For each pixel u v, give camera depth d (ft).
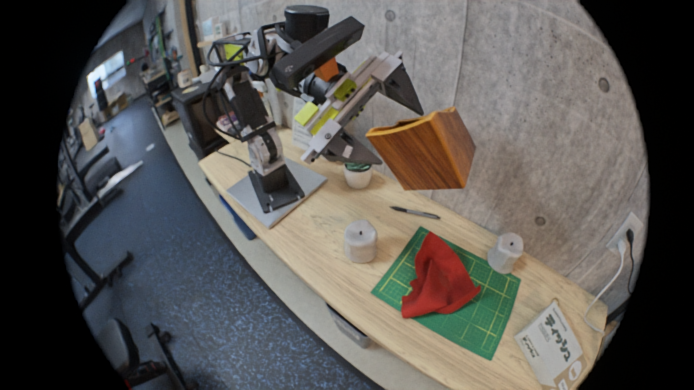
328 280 1.629
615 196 0.869
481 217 1.883
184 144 7.731
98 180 5.745
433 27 1.277
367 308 1.473
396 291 1.543
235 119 3.356
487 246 1.769
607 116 0.734
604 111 0.739
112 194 5.480
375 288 1.567
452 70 1.387
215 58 1.486
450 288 1.520
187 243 4.501
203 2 2.919
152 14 7.053
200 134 3.361
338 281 1.623
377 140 0.875
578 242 1.250
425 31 1.332
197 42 5.582
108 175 6.177
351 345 3.176
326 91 0.960
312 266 1.712
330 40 0.784
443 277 1.578
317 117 0.960
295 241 1.875
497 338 1.208
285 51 1.036
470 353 1.179
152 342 2.567
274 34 0.972
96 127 13.280
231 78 1.621
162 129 9.162
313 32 0.877
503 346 1.165
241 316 3.451
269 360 2.943
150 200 5.521
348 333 2.882
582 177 1.061
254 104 1.780
